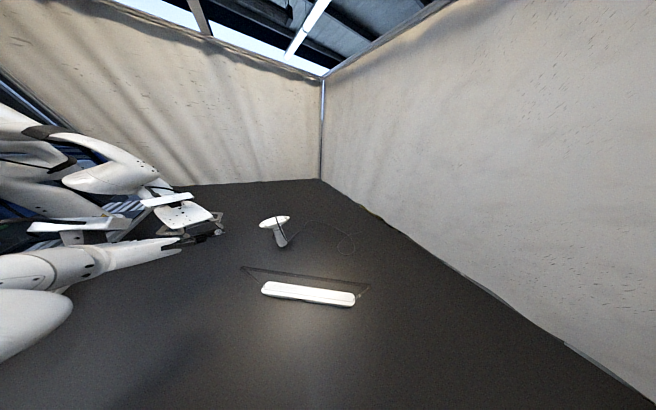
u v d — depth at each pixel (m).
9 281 0.134
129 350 0.259
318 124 1.061
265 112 0.868
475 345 0.320
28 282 0.142
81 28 0.471
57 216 0.412
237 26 2.896
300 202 0.892
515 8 0.271
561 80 0.255
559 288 0.330
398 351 0.296
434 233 0.552
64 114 0.565
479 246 0.440
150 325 0.293
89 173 0.282
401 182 0.626
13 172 0.337
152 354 0.257
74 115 0.576
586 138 0.250
